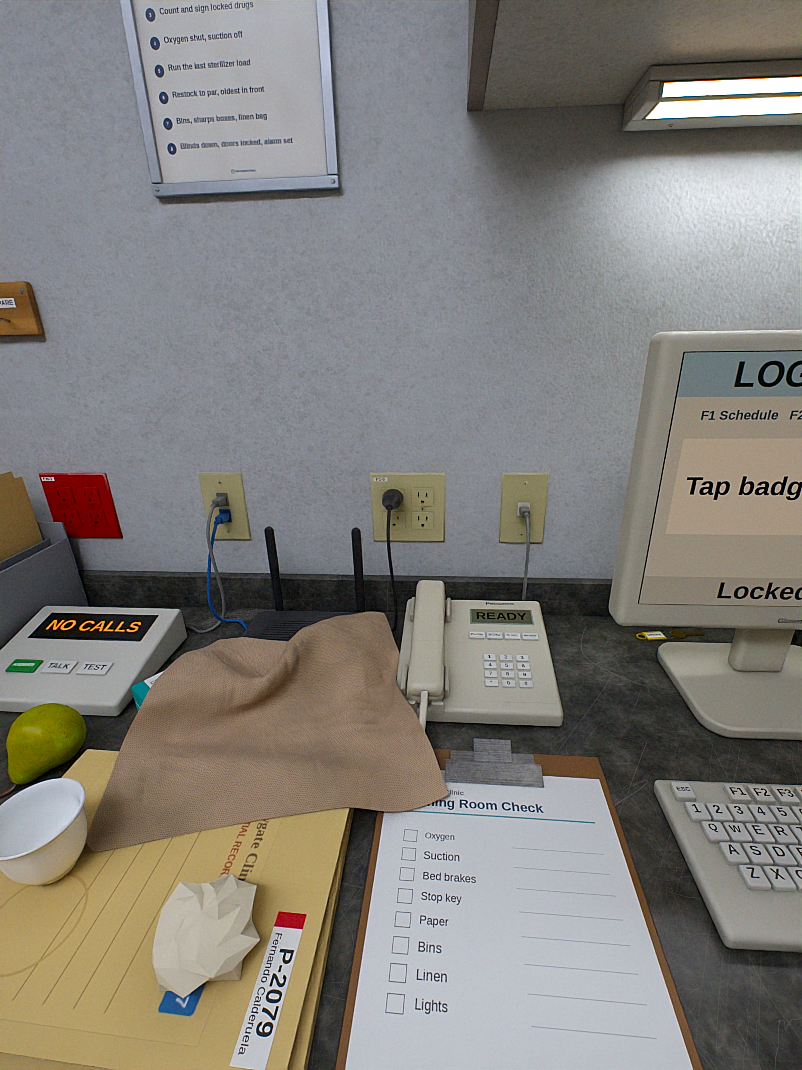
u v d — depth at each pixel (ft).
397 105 1.856
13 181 2.044
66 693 1.938
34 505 2.626
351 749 1.709
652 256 1.986
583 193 1.921
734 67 1.527
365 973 1.113
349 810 1.475
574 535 2.472
